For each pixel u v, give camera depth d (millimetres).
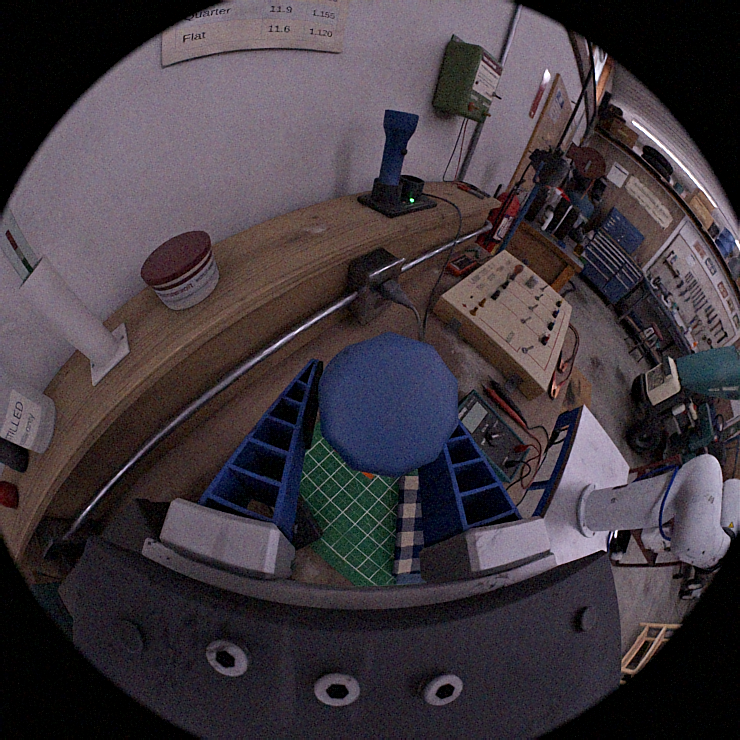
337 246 290
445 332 483
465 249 673
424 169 483
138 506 114
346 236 304
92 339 135
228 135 173
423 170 485
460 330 481
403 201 365
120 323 195
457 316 463
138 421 215
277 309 306
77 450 121
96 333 140
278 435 70
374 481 332
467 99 243
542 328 476
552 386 454
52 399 127
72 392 142
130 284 218
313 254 276
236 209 279
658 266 1596
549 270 1104
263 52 82
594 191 1658
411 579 264
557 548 280
